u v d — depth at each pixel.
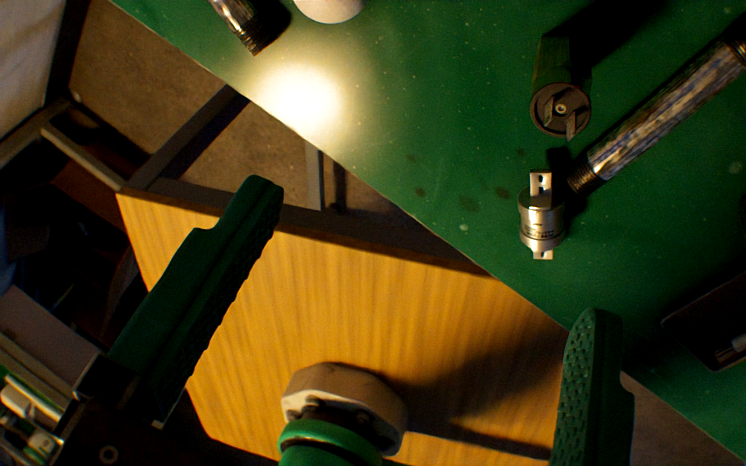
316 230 0.585
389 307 0.608
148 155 1.577
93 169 1.428
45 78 1.338
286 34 0.327
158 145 1.540
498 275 0.403
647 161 0.313
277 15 0.320
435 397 0.696
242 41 0.314
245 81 0.356
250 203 0.152
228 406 0.883
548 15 0.278
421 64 0.317
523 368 0.615
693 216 0.326
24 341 1.107
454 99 0.325
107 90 1.460
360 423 0.674
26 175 1.545
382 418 0.677
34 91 1.321
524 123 0.322
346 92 0.342
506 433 0.710
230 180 1.547
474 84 0.316
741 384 0.406
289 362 0.737
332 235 0.580
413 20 0.301
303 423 0.663
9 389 1.022
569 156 0.327
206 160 1.525
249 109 1.375
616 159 0.296
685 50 0.265
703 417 0.445
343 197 1.474
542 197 0.329
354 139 0.363
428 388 0.687
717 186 0.308
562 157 0.329
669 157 0.307
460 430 0.733
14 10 0.997
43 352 1.122
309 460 0.633
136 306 1.941
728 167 0.298
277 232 0.582
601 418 0.131
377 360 0.677
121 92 1.451
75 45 1.364
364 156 0.369
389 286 0.587
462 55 0.306
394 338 0.641
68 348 1.164
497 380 0.641
